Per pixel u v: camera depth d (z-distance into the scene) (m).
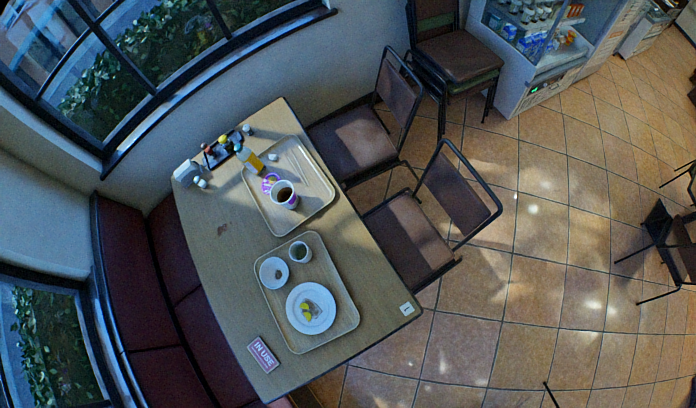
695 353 1.414
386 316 0.964
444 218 1.796
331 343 0.941
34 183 0.469
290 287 0.987
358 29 1.301
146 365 0.810
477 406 1.494
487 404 1.494
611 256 1.708
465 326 1.628
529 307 1.644
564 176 1.868
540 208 1.806
